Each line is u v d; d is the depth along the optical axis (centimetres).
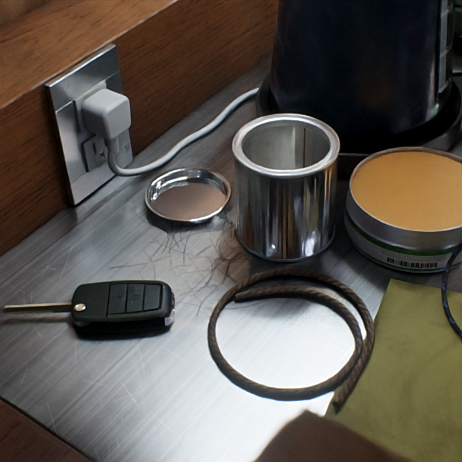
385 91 64.1
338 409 50.2
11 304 58.4
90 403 51.5
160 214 63.9
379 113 65.1
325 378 52.2
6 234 61.8
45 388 52.6
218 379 52.5
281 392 50.9
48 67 60.6
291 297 57.7
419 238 56.8
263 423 49.8
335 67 63.5
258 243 60.1
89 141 64.4
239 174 57.8
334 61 63.2
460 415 49.4
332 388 51.6
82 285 57.4
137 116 69.6
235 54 78.6
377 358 53.0
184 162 70.4
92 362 54.0
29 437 49.8
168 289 57.0
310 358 53.5
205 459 48.1
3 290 59.5
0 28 65.7
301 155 62.9
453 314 55.6
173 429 49.8
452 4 64.0
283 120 60.5
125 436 49.5
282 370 52.8
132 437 49.5
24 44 63.5
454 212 58.4
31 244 63.2
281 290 57.6
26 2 67.6
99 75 62.9
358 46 62.0
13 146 59.0
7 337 56.0
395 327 55.0
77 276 60.3
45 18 66.7
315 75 64.8
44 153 61.9
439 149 68.5
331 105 65.5
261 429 49.5
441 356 52.9
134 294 56.4
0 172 58.9
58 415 50.9
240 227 61.2
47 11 67.6
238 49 78.7
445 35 64.3
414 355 53.1
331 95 65.0
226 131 73.6
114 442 49.2
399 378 51.7
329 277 58.2
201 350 54.4
